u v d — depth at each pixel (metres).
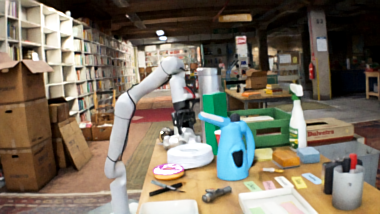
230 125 1.018
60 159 3.901
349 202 0.688
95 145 5.214
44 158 3.337
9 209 2.559
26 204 2.702
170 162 1.200
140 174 3.567
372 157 1.745
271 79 9.323
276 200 0.813
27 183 3.057
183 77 1.473
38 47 4.698
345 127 2.107
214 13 11.592
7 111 3.293
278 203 0.792
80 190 3.106
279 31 15.799
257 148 1.368
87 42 7.531
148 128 6.486
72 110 6.414
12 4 3.706
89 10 8.026
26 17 4.638
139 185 3.205
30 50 4.483
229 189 0.907
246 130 1.046
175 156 1.175
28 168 3.044
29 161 3.034
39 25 4.603
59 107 3.905
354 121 5.412
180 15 11.563
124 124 1.583
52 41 5.475
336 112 6.559
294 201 0.790
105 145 5.173
